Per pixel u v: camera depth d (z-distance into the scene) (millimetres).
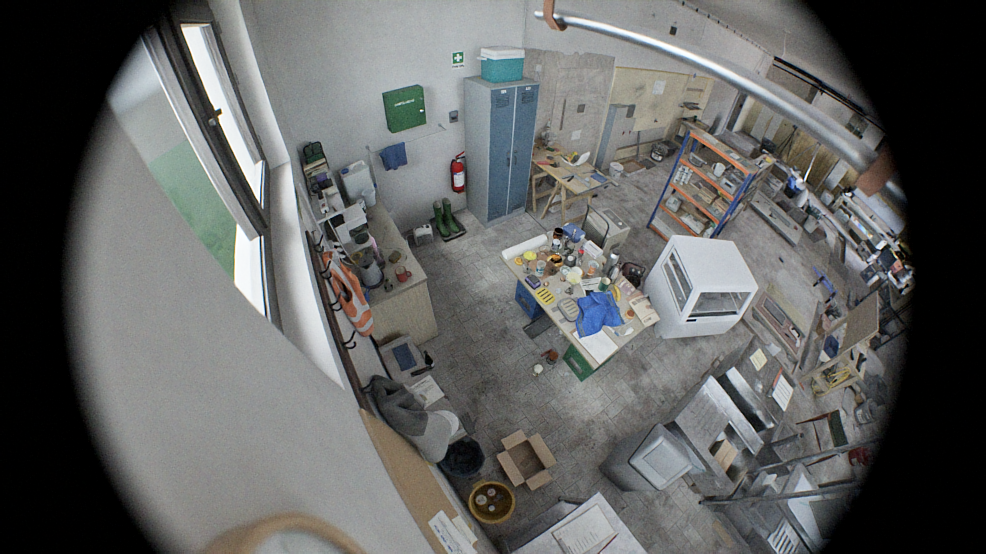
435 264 3469
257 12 1210
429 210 3755
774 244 4013
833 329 2459
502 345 2894
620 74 3535
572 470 2185
